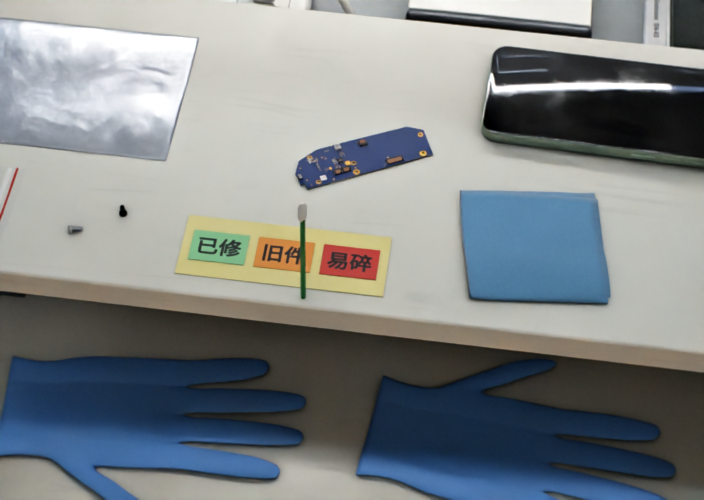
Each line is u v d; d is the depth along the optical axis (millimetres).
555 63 930
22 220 862
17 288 849
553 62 930
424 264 847
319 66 937
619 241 858
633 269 847
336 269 843
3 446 1117
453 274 843
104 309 1198
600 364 1173
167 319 1194
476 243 851
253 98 921
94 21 958
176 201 872
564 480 1107
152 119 907
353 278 840
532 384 1162
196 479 1109
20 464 1114
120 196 873
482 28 959
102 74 930
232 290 834
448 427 1136
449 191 879
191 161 890
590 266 839
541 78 922
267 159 892
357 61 940
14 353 1173
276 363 1170
